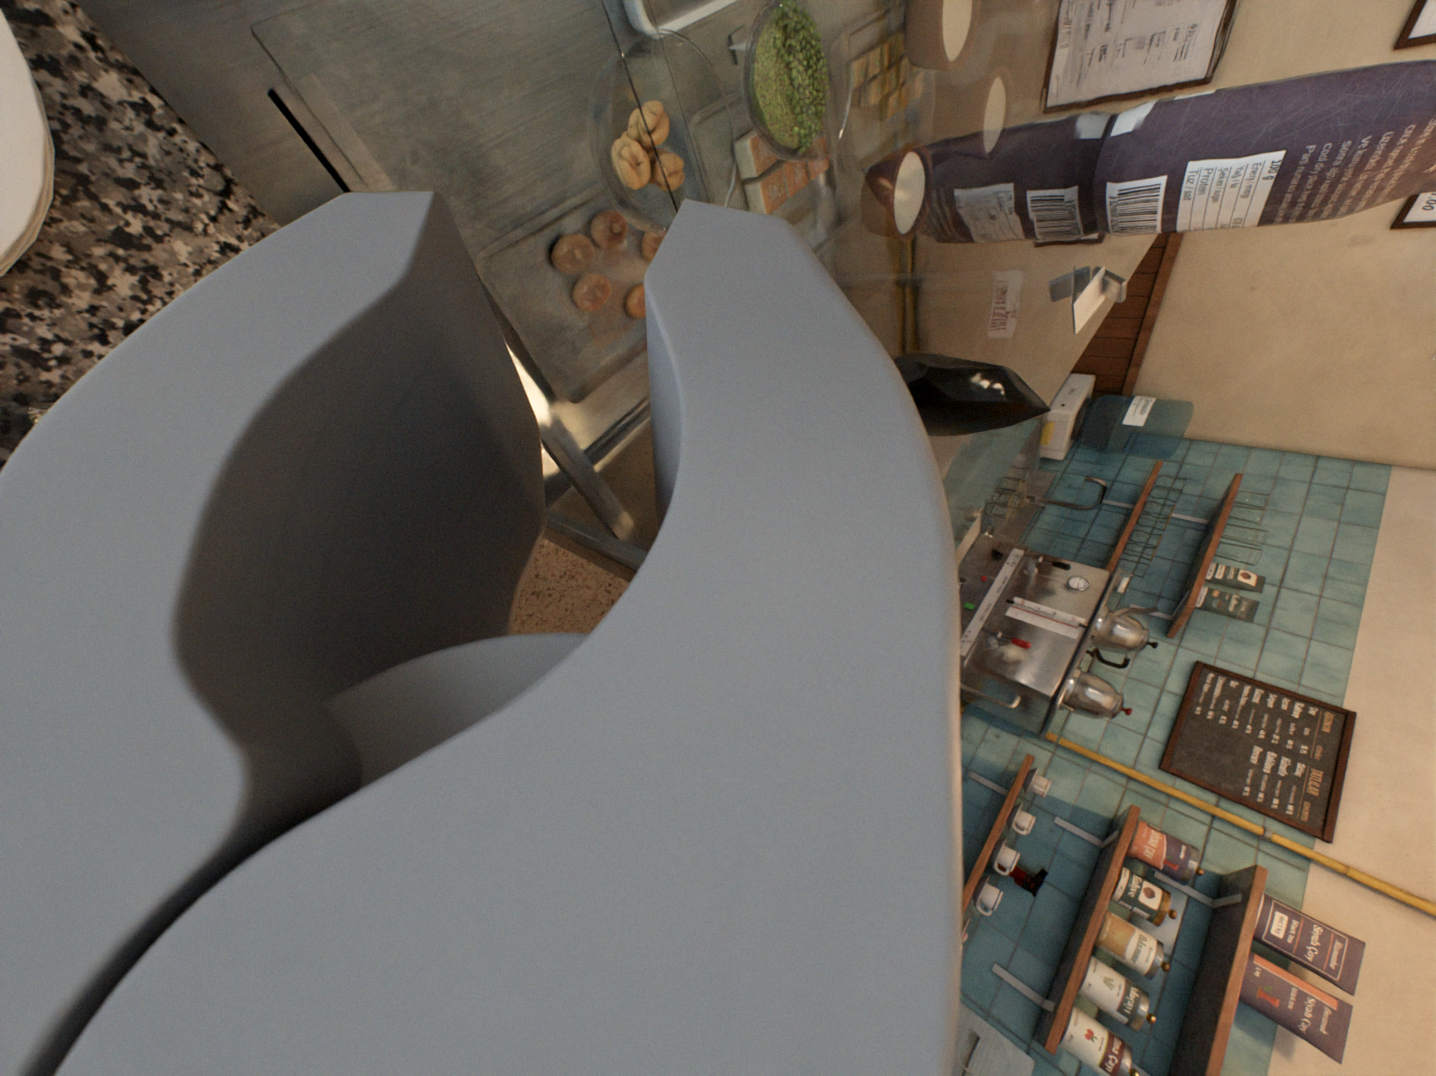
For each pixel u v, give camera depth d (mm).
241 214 287
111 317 266
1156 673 1814
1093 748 1726
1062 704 1483
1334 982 1191
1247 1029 1253
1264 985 1206
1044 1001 1366
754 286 60
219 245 285
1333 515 1979
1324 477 2086
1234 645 1796
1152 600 1980
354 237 61
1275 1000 1190
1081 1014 1228
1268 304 1888
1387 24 1340
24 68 197
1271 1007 1187
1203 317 2029
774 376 51
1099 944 1301
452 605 84
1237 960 1187
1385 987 1232
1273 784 1521
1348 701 1602
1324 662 1685
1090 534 2241
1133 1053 1283
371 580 61
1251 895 1247
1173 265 1954
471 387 75
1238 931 1221
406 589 69
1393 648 1654
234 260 57
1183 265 1945
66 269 251
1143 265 2015
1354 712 1566
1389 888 1299
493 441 85
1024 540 2323
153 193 263
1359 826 1419
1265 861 1430
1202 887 1435
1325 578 1846
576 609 1839
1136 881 1334
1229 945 1233
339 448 54
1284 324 1905
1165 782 1609
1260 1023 1253
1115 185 401
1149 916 1298
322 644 51
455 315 71
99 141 246
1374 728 1542
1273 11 1422
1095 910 1313
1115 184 400
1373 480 2019
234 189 282
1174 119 366
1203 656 1804
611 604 1960
